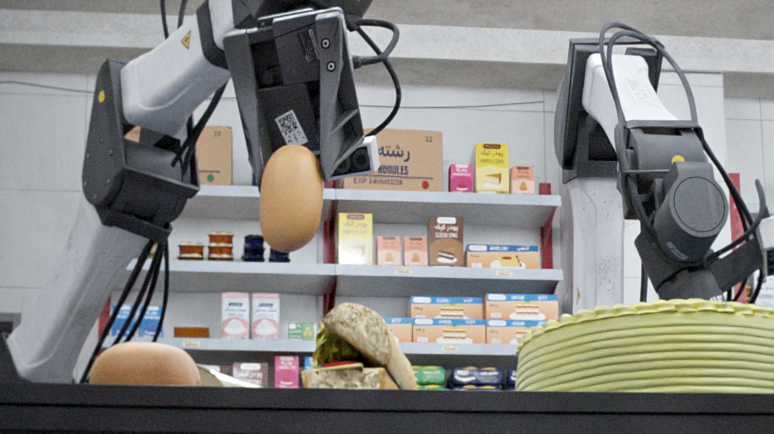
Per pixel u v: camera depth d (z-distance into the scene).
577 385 1.350
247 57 1.560
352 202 6.979
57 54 7.032
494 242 7.295
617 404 1.218
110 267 1.857
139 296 1.870
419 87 7.411
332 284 6.994
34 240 7.021
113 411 1.169
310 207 1.508
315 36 1.567
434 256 6.949
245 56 1.560
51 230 7.040
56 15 6.882
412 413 1.197
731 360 1.335
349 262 6.884
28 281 6.978
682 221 1.687
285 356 6.779
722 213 1.698
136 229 1.831
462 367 6.833
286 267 6.812
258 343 6.725
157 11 6.918
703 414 1.226
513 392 1.209
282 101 1.588
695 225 1.688
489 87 7.449
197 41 1.767
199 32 1.758
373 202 6.984
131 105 1.815
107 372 1.288
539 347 1.393
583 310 1.368
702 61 7.202
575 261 2.047
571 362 1.359
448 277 6.890
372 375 1.263
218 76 1.779
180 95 1.797
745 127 7.581
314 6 1.663
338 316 1.261
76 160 7.124
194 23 1.776
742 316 1.349
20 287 6.969
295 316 7.100
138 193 1.816
